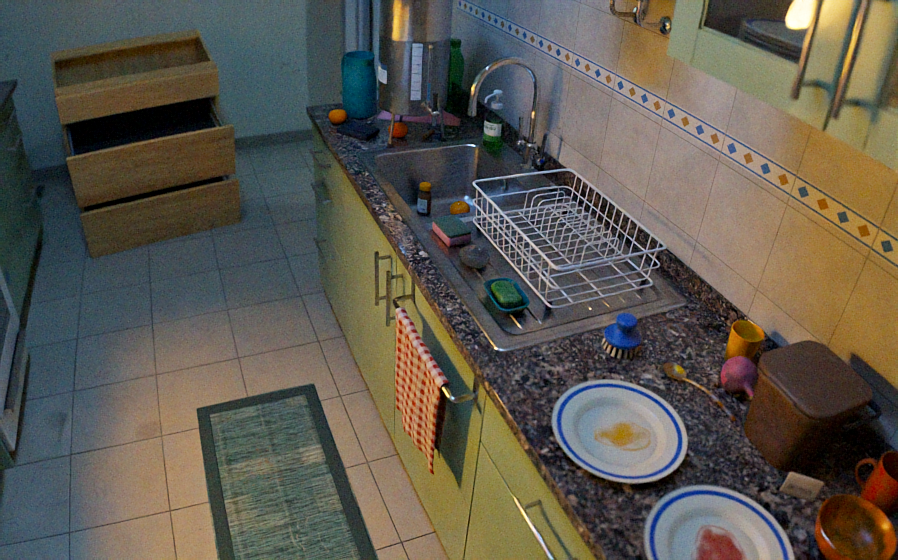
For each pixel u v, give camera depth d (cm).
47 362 238.7
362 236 195.3
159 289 284.0
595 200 177.4
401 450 197.7
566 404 113.0
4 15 312.3
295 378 242.9
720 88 127.4
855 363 107.3
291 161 402.4
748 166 124.5
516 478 119.3
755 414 106.2
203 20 362.8
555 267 130.4
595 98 169.0
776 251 121.6
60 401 222.2
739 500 95.9
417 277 147.3
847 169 102.7
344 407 232.5
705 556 89.0
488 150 208.0
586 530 93.5
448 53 195.1
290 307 279.0
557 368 123.6
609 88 162.4
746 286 130.9
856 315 105.8
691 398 118.0
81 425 213.8
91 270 293.2
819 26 71.6
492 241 156.9
